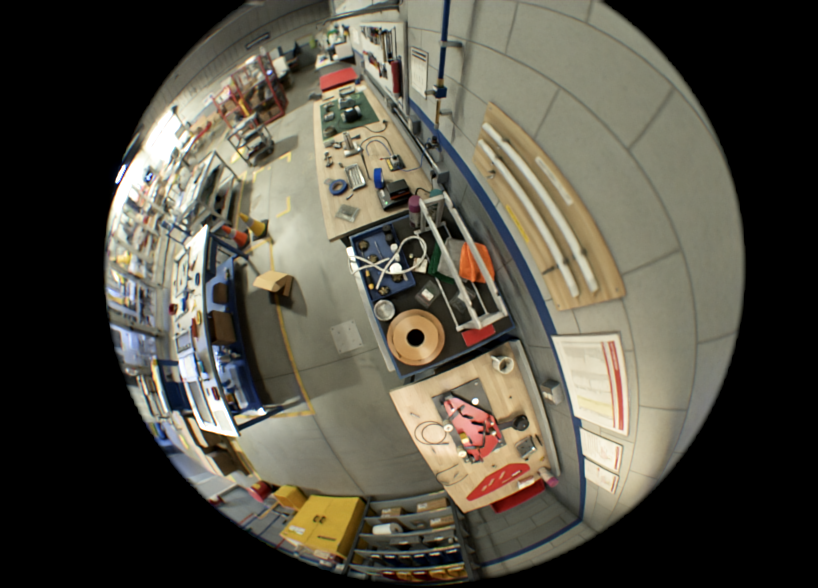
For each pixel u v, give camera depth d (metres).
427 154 1.137
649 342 0.227
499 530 0.468
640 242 0.235
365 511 0.871
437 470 0.732
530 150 0.433
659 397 0.152
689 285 0.119
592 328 0.431
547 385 0.678
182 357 0.789
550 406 0.738
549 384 0.676
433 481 1.308
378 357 1.754
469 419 0.799
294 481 1.102
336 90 1.767
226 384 1.281
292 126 2.845
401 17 0.467
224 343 1.338
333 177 1.266
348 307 1.885
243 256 1.917
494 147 0.569
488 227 0.873
